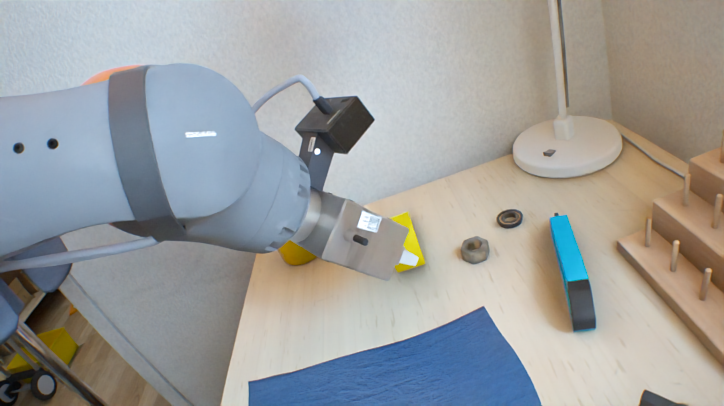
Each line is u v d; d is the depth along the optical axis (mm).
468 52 599
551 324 357
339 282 528
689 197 350
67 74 574
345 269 547
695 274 315
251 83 607
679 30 424
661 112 518
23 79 570
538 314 372
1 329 324
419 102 636
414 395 350
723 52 369
